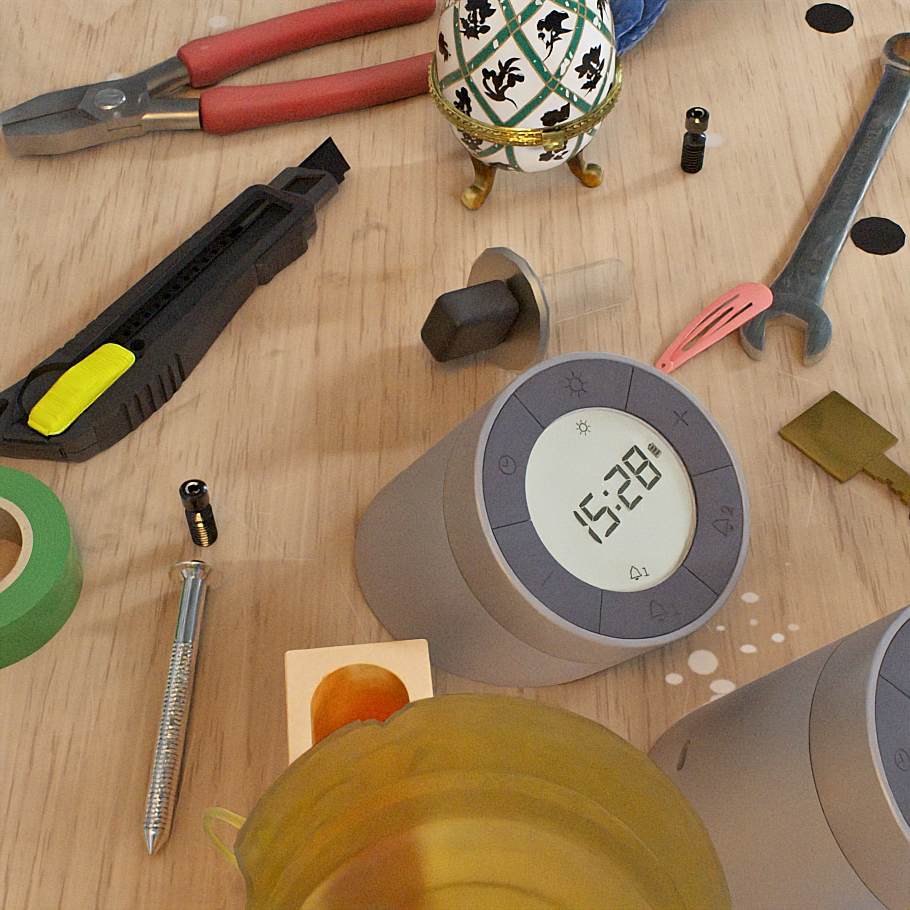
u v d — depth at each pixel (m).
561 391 0.424
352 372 0.532
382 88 0.602
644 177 0.584
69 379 0.510
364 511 0.498
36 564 0.466
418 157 0.593
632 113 0.605
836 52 0.623
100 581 0.484
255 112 0.594
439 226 0.571
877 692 0.363
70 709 0.458
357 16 0.626
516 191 0.581
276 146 0.599
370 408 0.522
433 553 0.430
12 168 0.595
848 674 0.372
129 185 0.588
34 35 0.642
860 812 0.358
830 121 0.600
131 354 0.522
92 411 0.505
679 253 0.561
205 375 0.532
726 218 0.570
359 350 0.537
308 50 0.632
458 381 0.528
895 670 0.369
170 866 0.429
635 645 0.409
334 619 0.474
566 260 0.560
